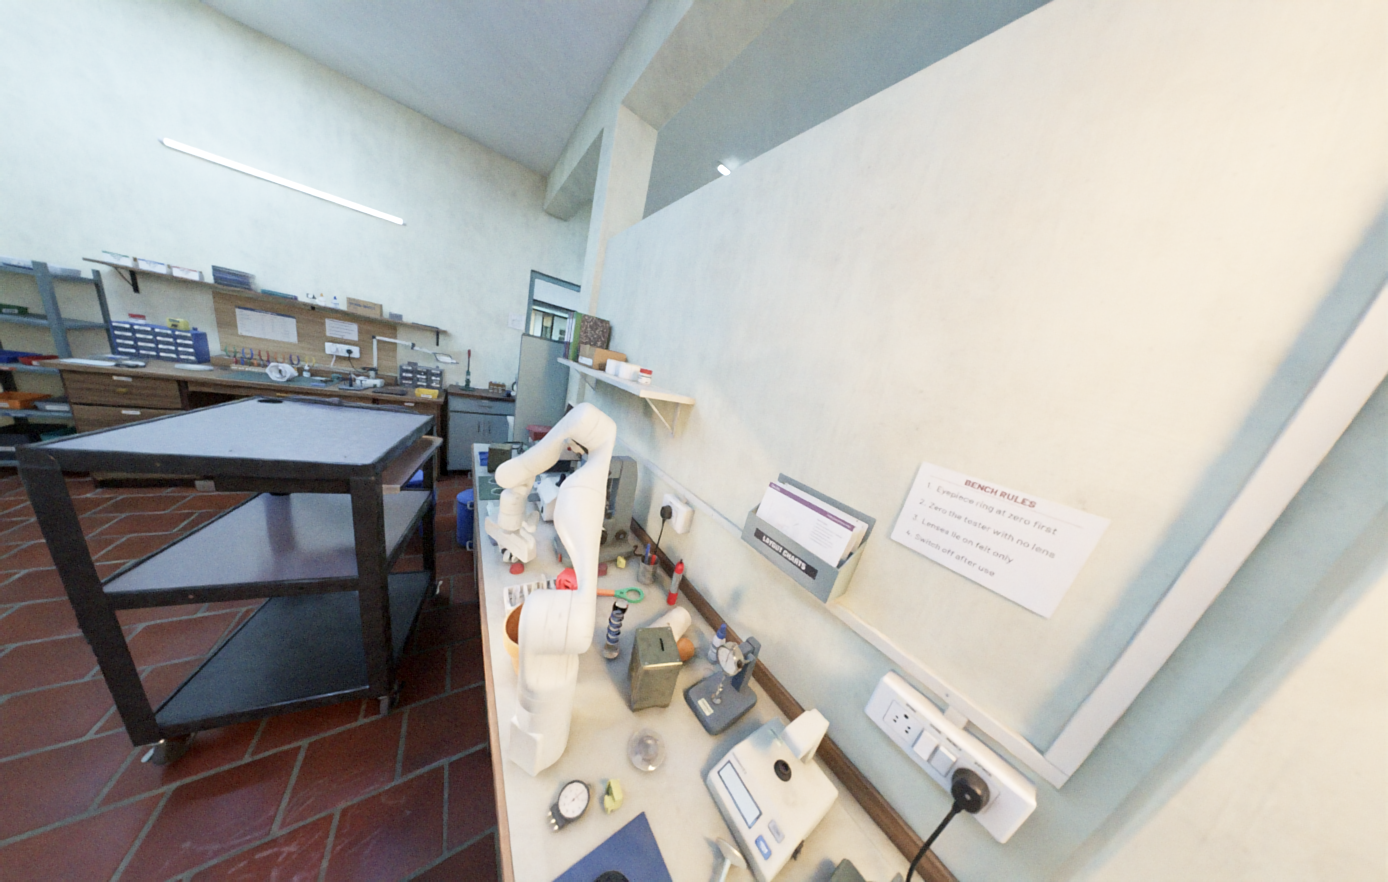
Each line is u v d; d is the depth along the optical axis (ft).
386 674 3.413
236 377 6.463
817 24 4.032
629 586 3.256
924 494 1.655
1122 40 1.133
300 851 2.580
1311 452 0.834
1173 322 1.049
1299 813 0.785
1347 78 0.817
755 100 5.404
